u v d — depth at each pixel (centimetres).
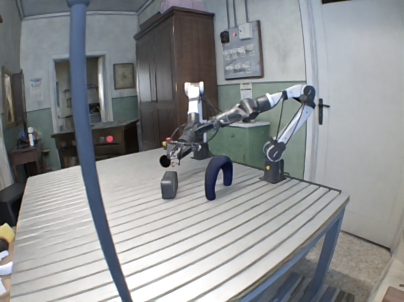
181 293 39.2
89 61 688.7
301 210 67.6
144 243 56.3
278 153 86.5
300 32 148.6
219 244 54.8
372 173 135.2
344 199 70.8
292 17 149.3
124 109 410.7
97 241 56.1
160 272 45.3
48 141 336.9
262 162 203.2
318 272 83.1
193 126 106.7
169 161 100.6
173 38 202.2
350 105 140.2
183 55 211.2
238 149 196.9
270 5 161.3
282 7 153.0
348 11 116.9
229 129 200.4
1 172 169.5
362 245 138.7
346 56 131.7
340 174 158.4
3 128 175.7
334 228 75.2
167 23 205.6
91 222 65.9
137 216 70.2
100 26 342.4
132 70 400.0
